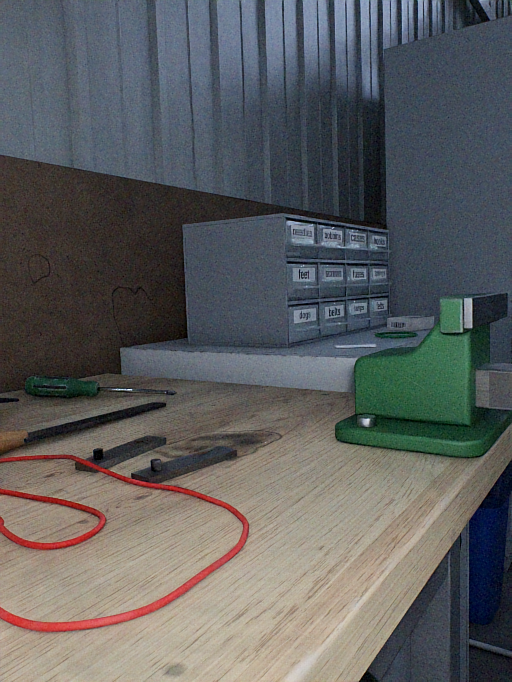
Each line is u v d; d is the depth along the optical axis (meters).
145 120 1.254
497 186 1.849
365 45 2.225
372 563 0.290
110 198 0.995
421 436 0.469
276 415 0.625
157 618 0.248
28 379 0.762
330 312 1.033
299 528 0.334
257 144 1.620
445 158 1.928
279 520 0.347
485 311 0.485
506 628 1.652
